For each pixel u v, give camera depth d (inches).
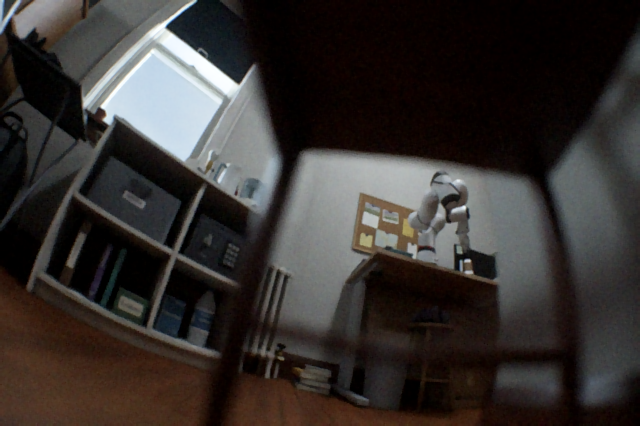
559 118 8.49
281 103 10.97
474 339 3.59
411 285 65.17
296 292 72.05
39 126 31.58
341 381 55.20
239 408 22.58
